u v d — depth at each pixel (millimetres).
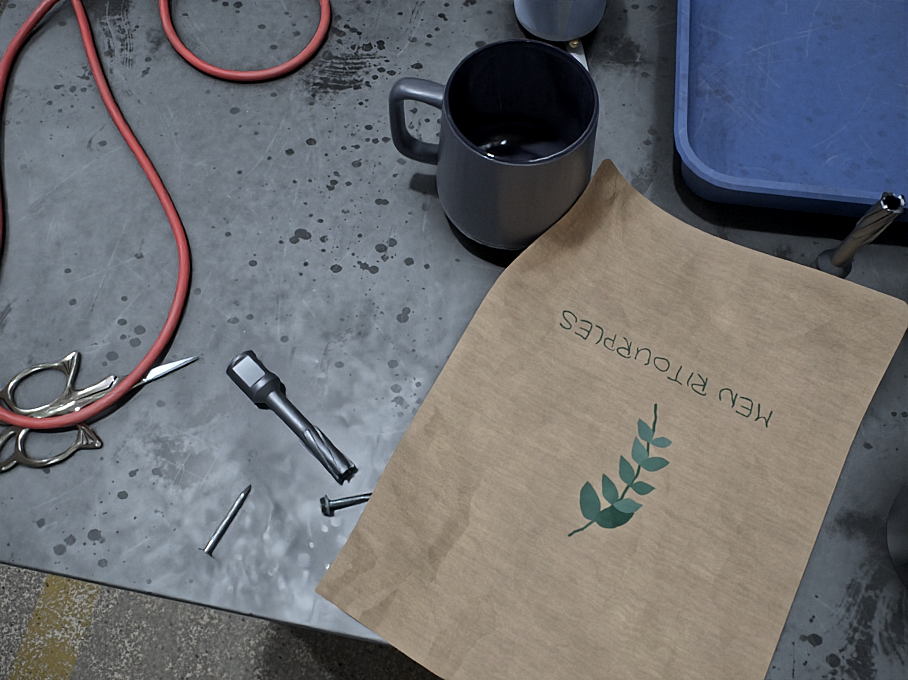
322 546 405
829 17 531
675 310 453
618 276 461
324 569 401
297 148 496
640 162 492
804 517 409
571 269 456
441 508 404
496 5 540
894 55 519
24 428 425
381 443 426
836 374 432
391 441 426
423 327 451
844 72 514
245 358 424
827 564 402
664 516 410
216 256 468
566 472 418
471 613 390
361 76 517
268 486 417
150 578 400
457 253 469
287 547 405
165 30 525
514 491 415
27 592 1221
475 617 390
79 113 507
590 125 387
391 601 376
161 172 490
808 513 410
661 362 441
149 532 408
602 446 424
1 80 510
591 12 500
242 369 422
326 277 463
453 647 384
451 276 463
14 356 445
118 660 1184
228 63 522
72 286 461
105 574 400
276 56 524
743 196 462
